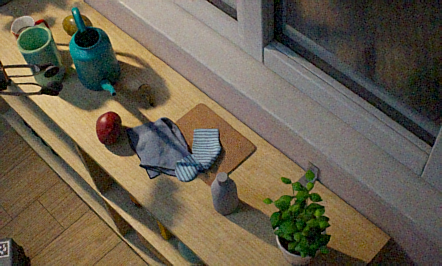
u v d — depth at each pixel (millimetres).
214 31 1556
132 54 1821
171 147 1626
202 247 1485
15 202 2444
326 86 1321
